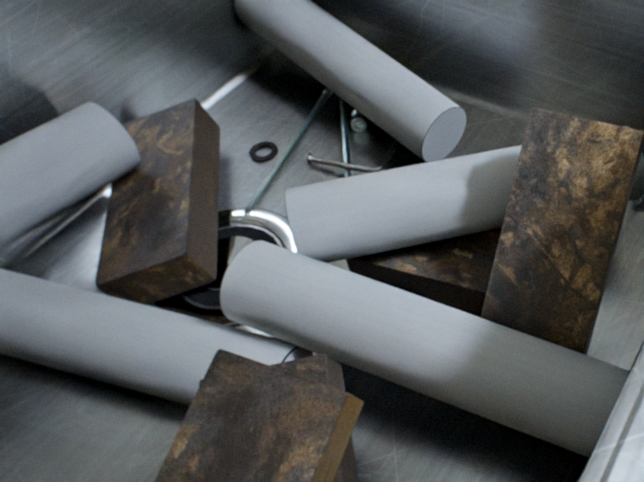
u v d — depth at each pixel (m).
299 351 0.293
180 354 0.283
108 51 0.368
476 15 0.394
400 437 0.302
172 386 0.284
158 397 0.313
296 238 0.299
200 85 0.433
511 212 0.285
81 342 0.289
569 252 0.282
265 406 0.222
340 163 0.398
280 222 0.378
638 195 0.339
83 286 0.352
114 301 0.304
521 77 0.413
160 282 0.331
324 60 0.403
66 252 0.365
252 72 0.462
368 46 0.404
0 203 0.300
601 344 0.332
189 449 0.218
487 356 0.259
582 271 0.282
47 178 0.314
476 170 0.314
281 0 0.417
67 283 0.353
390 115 0.388
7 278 0.308
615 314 0.343
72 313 0.294
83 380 0.318
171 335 0.287
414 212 0.308
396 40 0.441
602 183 0.274
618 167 0.272
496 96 0.435
